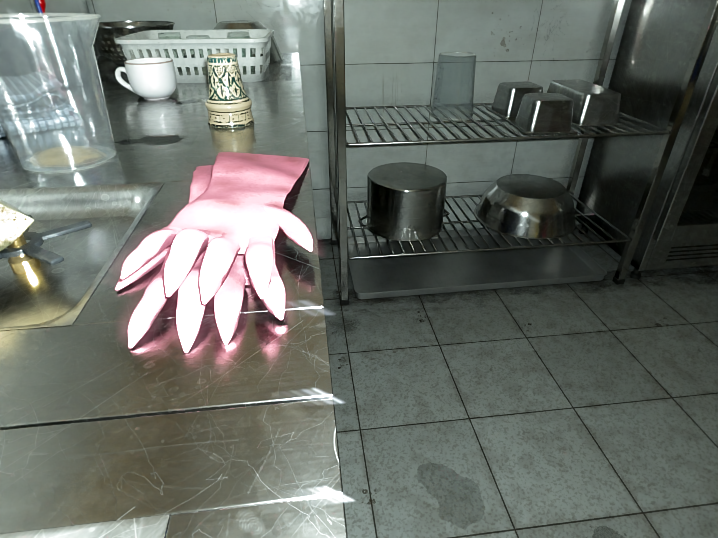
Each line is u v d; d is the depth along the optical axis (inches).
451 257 77.74
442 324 62.57
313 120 72.15
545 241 82.58
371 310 65.27
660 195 64.48
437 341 59.59
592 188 79.63
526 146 78.85
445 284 70.73
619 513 40.18
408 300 67.34
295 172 22.21
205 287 12.09
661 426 48.09
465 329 61.66
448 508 40.54
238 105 29.90
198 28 63.68
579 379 53.83
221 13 63.09
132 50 45.31
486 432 47.46
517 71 72.09
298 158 24.39
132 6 61.44
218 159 22.19
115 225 20.78
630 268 74.92
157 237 13.48
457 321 63.13
